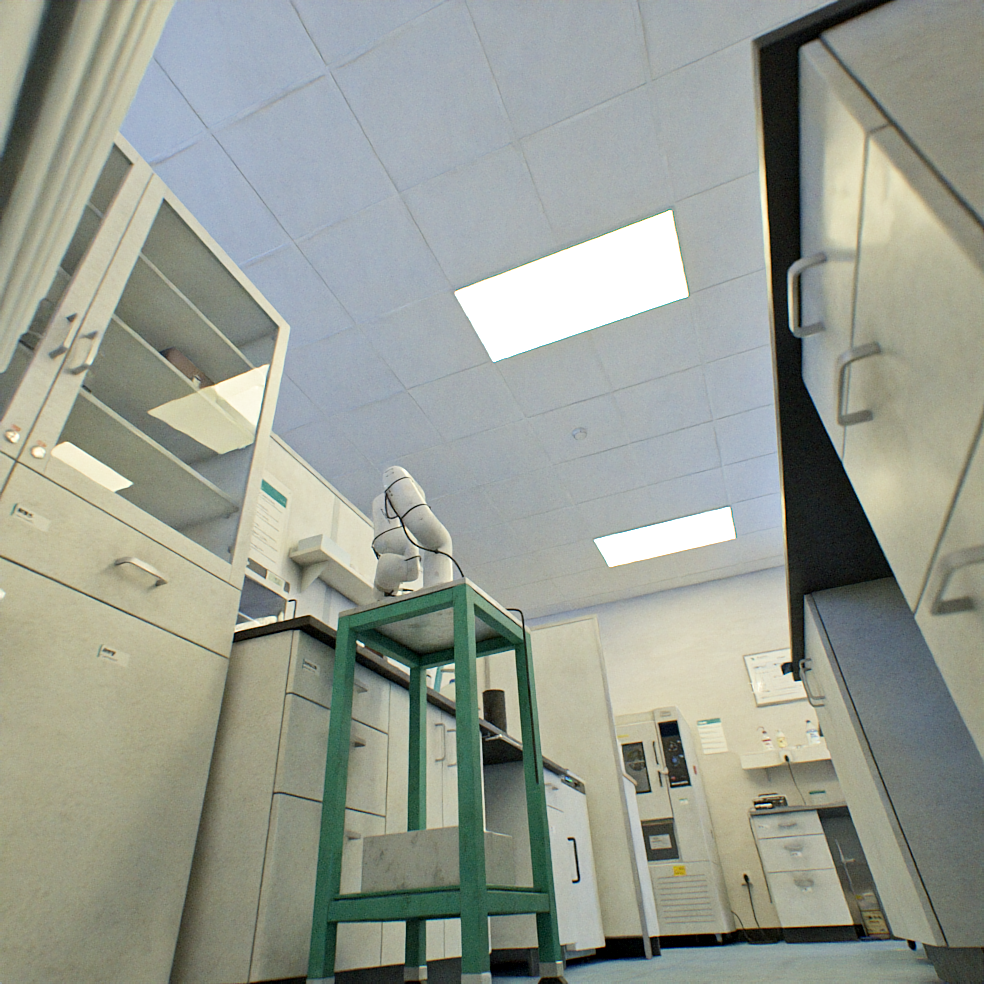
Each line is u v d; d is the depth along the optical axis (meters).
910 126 0.497
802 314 0.874
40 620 1.140
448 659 1.789
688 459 4.846
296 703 1.478
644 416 4.415
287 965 1.245
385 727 1.808
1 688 1.051
